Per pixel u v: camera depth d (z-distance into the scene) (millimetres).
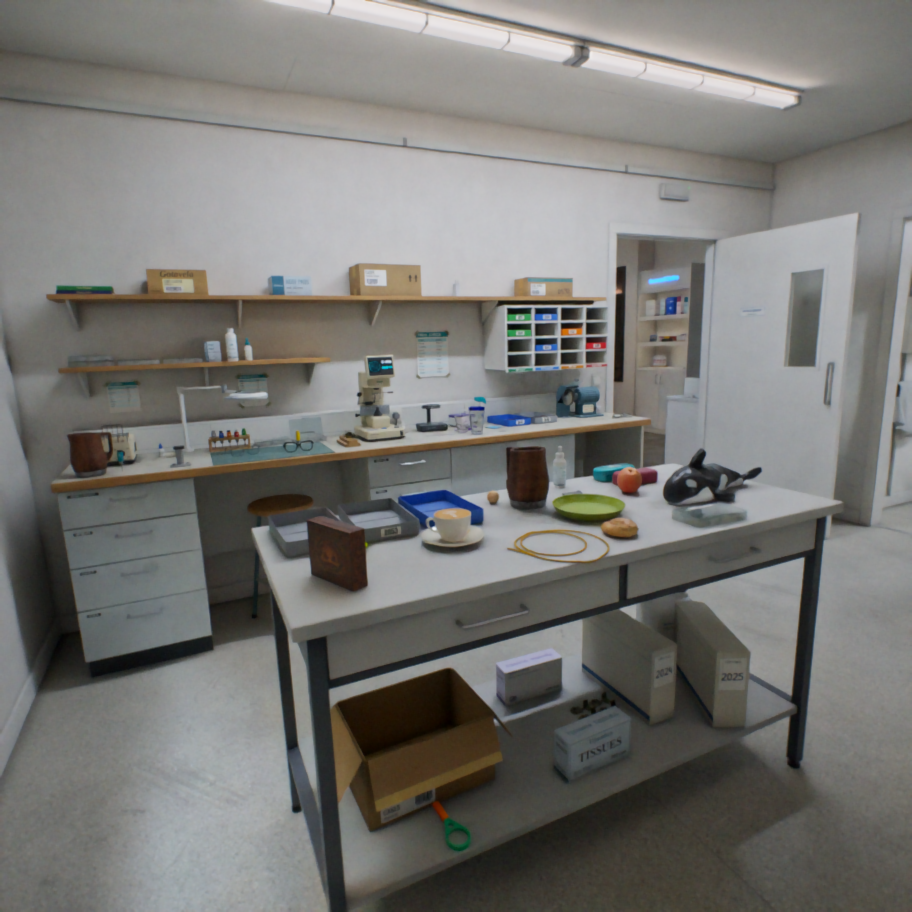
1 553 2252
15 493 2513
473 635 1249
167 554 2517
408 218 3345
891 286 3848
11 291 2624
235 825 1717
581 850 1597
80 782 1910
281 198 3040
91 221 2708
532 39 2466
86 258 2724
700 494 1709
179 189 2838
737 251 4219
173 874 1563
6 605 2237
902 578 3269
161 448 2772
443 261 3478
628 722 1614
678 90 3109
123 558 2439
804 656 1793
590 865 1550
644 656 1743
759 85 3027
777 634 2706
